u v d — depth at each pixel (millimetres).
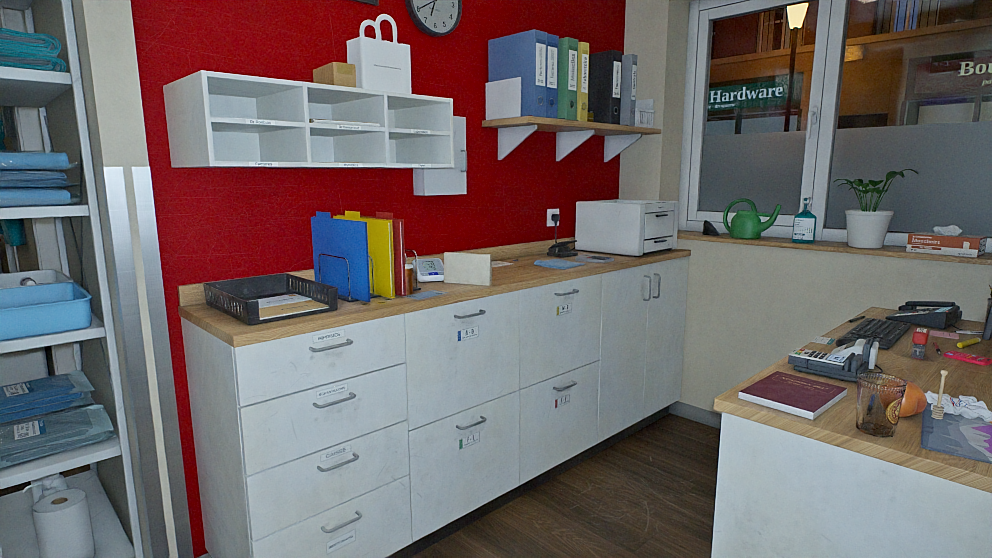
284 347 1460
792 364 1627
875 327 1952
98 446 1662
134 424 1569
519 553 1950
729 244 2736
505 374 2051
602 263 2443
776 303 2613
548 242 2766
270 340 1422
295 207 1887
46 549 1628
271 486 1485
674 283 2816
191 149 1469
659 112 2911
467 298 1862
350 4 1927
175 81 1492
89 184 1513
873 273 2320
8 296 1712
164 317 1567
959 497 1061
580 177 2899
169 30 1574
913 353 1681
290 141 1612
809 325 2522
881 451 1140
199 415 1676
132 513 1689
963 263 2108
